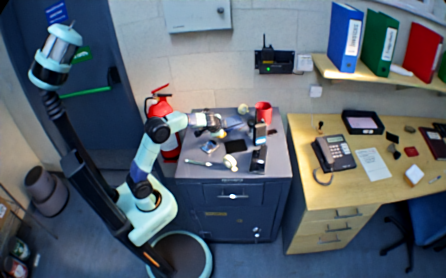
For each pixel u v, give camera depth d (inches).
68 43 17.47
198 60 44.76
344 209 36.29
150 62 45.12
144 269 53.91
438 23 29.55
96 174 29.04
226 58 44.24
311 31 38.63
